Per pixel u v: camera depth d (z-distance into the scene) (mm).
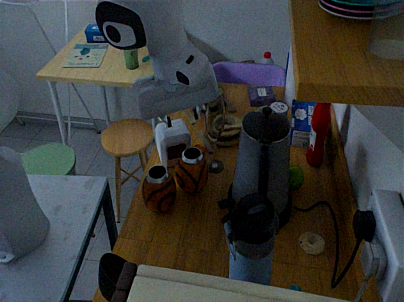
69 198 1152
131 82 1847
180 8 661
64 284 927
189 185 961
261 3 2213
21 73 2823
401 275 535
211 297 459
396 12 536
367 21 558
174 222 920
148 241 879
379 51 481
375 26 542
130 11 647
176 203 969
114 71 1942
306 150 1084
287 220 904
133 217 937
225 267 817
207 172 982
